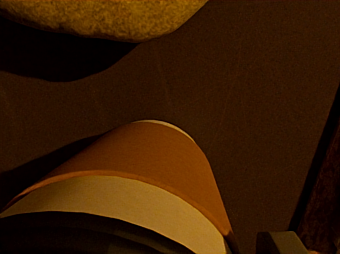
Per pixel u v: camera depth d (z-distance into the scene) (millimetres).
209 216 76
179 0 101
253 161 150
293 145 146
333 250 155
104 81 145
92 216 54
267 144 147
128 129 118
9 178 163
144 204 65
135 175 74
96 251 50
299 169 149
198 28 136
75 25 108
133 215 59
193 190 80
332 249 155
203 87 142
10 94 150
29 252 50
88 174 75
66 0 105
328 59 135
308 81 138
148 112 148
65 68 145
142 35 107
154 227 58
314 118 142
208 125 147
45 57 144
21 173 161
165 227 60
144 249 51
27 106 151
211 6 133
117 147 93
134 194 67
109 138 107
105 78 145
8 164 161
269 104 142
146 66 142
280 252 63
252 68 139
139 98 146
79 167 78
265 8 132
